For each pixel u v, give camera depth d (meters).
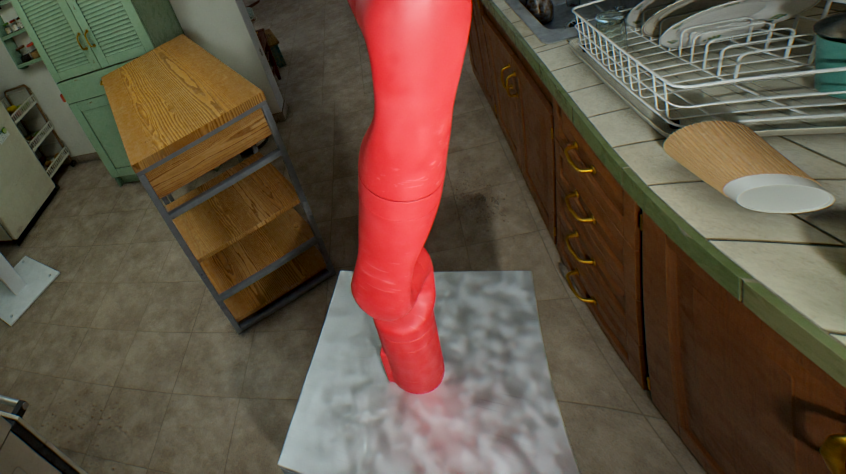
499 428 0.524
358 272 0.519
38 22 2.816
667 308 0.733
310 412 0.657
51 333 2.155
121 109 1.906
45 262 2.770
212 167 1.573
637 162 0.706
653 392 0.898
